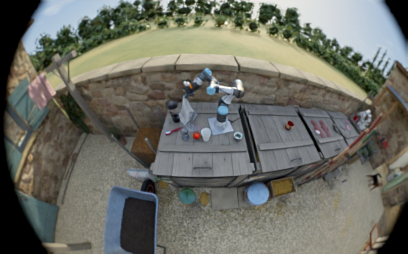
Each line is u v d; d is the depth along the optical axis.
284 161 0.890
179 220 1.184
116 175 1.435
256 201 1.129
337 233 0.737
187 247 0.941
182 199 1.222
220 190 1.478
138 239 0.693
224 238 1.057
